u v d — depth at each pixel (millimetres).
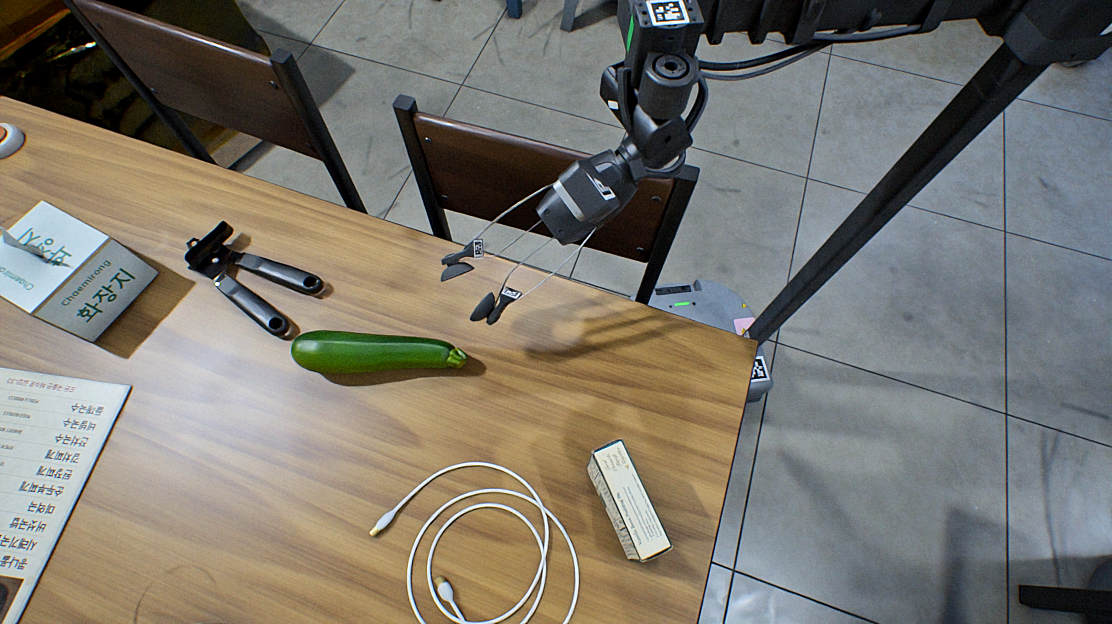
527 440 602
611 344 652
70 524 561
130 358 639
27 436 595
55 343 646
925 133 641
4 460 584
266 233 714
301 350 590
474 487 580
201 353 642
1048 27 466
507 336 655
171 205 732
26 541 550
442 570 546
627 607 534
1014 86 541
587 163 473
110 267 624
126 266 641
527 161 637
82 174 752
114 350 643
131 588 537
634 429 608
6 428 598
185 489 577
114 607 529
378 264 696
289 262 696
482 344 650
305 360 591
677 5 428
